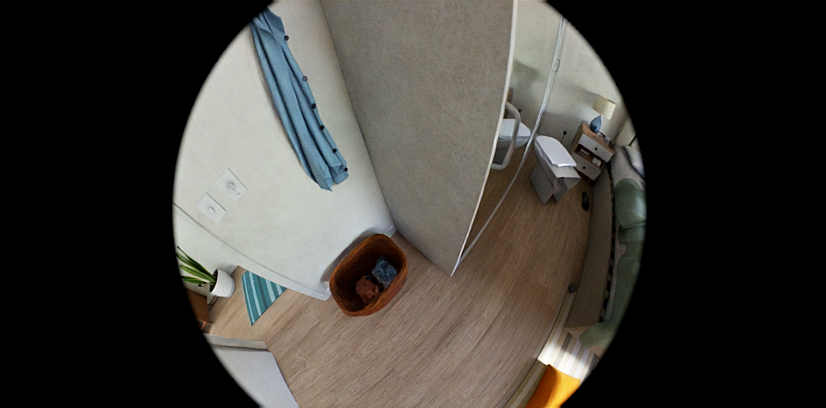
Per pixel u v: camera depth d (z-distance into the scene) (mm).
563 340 714
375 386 796
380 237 1106
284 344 964
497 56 184
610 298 493
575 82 1069
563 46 901
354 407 696
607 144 986
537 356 723
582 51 775
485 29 163
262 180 497
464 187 467
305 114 439
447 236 765
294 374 817
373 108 538
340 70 504
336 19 317
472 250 1275
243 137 369
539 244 1184
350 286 1186
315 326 1066
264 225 578
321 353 939
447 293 1124
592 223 1066
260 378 592
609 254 652
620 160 852
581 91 1073
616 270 510
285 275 785
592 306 584
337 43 402
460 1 147
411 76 335
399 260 1239
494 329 918
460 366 821
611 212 801
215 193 353
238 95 289
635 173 702
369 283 1107
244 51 226
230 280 1258
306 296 1216
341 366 884
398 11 218
